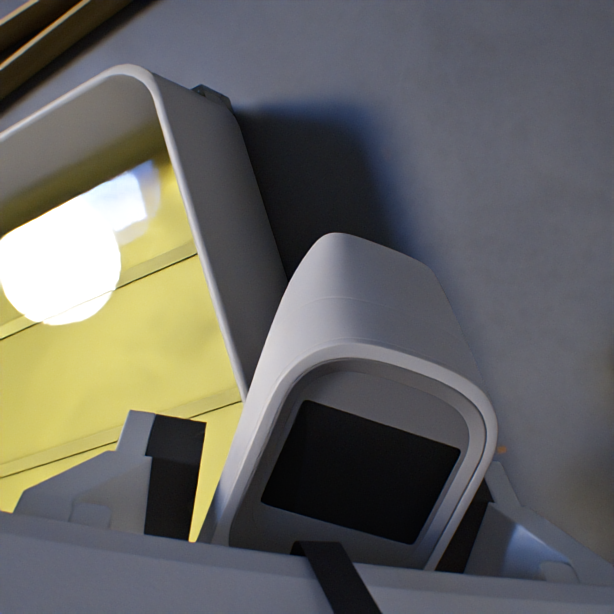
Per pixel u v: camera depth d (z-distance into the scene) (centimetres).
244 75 23.5
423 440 12.1
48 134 21.7
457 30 21.0
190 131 19.8
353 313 12.1
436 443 12.1
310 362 11.3
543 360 20.1
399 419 11.9
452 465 12.3
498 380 20.6
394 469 12.2
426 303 13.5
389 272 13.9
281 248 23.0
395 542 12.6
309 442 11.8
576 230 19.8
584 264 19.7
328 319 11.9
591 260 19.7
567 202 19.9
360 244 14.6
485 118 20.7
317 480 12.1
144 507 13.2
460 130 21.0
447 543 12.6
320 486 12.1
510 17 20.4
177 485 13.2
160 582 8.9
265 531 12.2
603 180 19.5
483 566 13.6
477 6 20.8
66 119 21.2
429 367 11.6
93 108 21.1
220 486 12.6
